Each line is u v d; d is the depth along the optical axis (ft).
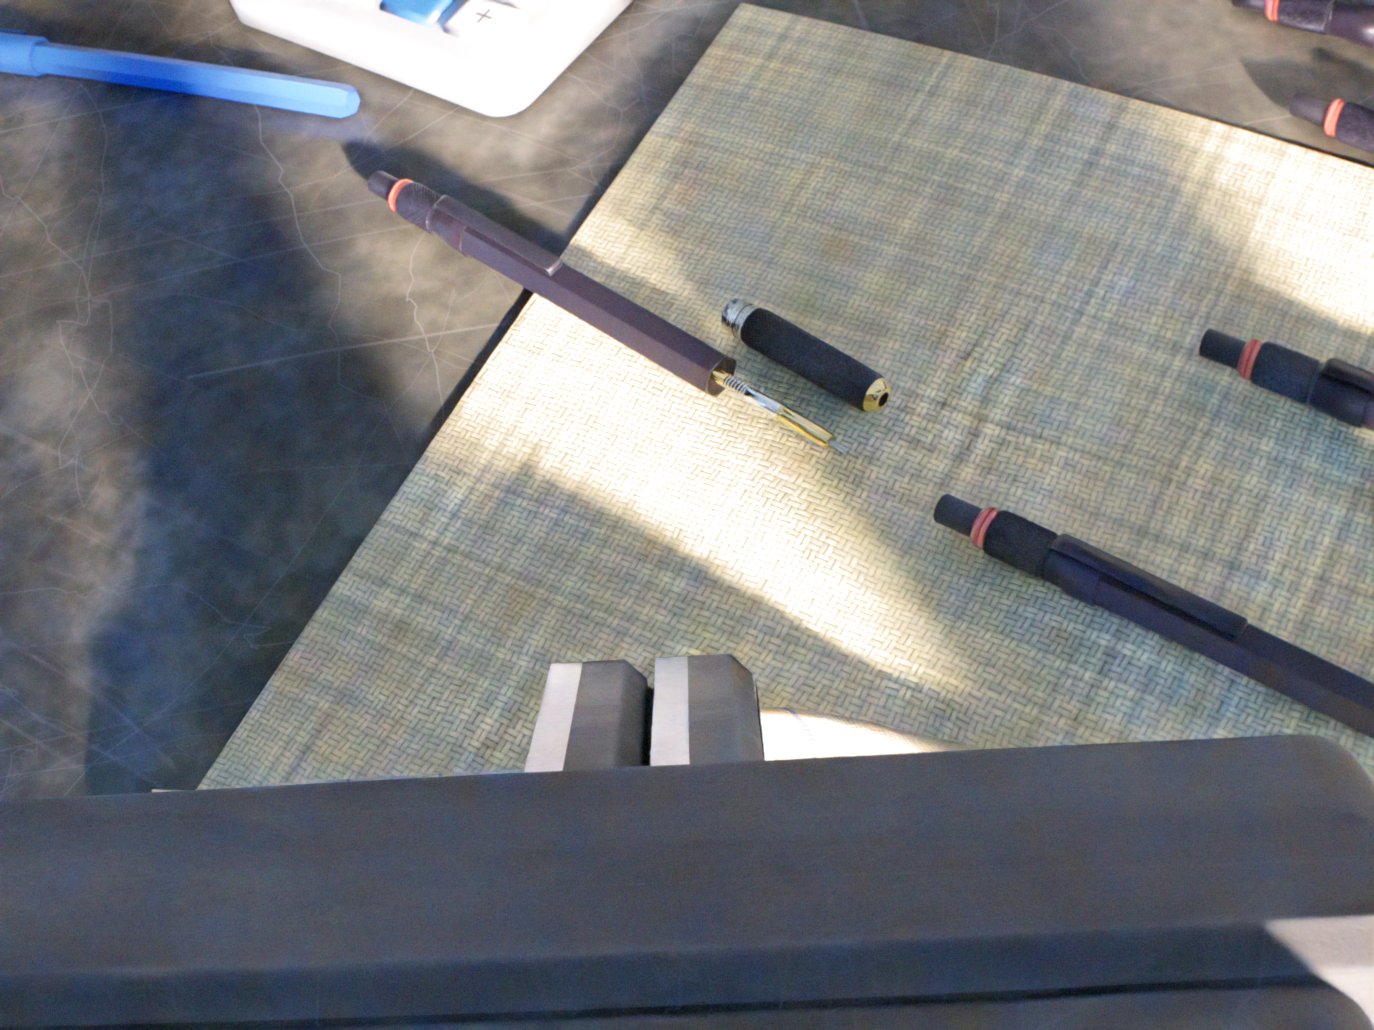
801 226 1.229
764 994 0.296
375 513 1.224
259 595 1.221
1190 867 0.305
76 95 1.511
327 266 1.337
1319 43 1.194
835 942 0.297
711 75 1.315
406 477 1.231
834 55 1.293
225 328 1.337
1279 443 1.063
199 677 1.205
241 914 0.326
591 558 1.156
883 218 1.214
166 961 0.314
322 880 0.334
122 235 1.413
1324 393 1.040
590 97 1.344
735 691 0.524
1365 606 1.004
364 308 1.308
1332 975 0.283
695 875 0.322
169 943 0.319
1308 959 0.284
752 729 0.501
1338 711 0.960
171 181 1.426
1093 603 1.033
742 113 1.290
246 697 1.188
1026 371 1.132
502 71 1.323
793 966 0.296
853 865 0.319
